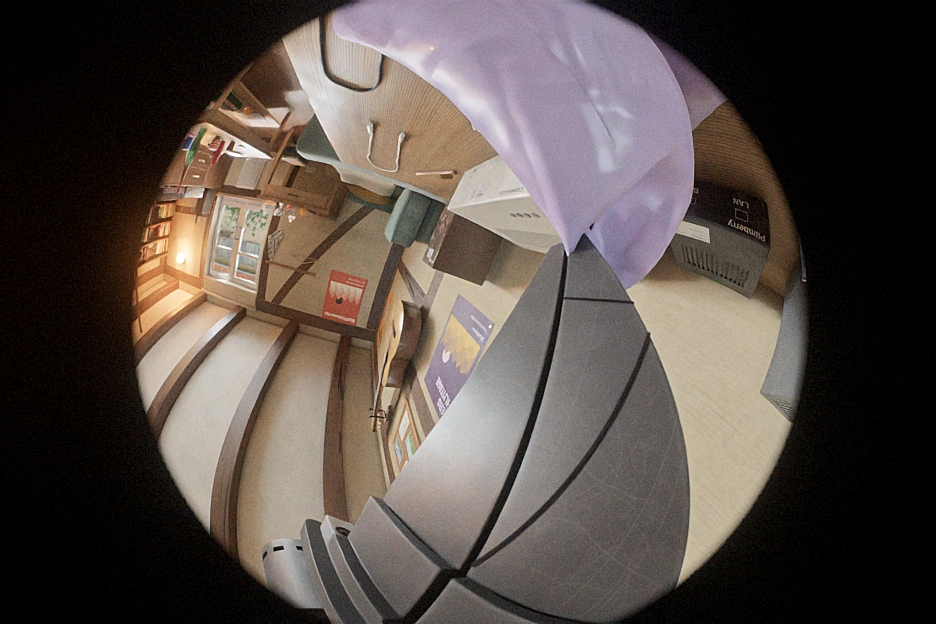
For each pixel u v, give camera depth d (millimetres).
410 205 875
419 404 939
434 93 150
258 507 418
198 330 1000
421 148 327
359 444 1442
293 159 1223
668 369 217
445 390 761
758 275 56
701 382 163
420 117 212
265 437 921
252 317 1926
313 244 2051
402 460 971
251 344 1580
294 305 2197
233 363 1194
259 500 469
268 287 1938
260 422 990
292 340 2093
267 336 1874
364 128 262
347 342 2532
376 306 2692
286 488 706
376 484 1167
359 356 2622
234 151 507
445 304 947
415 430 894
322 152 497
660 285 252
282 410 1250
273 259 1855
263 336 1823
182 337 710
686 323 204
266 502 499
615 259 59
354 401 1874
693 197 94
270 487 620
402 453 987
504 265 642
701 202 88
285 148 1087
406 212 882
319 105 161
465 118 196
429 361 950
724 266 104
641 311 278
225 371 1045
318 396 1658
